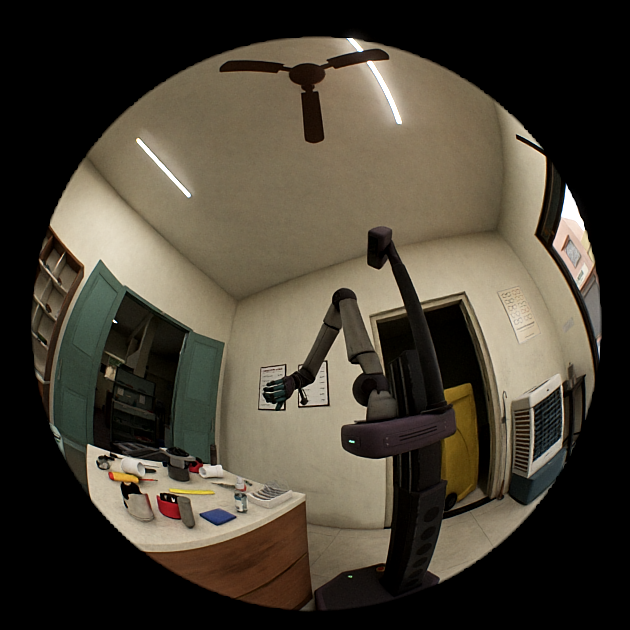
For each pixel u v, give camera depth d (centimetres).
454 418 32.7
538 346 79.6
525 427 50.8
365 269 213.6
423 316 46.9
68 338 37.4
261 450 162.2
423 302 166.6
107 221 76.9
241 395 206.2
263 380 201.3
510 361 96.7
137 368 224.9
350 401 153.9
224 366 240.9
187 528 11.3
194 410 162.1
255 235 192.1
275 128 87.9
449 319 373.7
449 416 33.0
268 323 240.4
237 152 102.8
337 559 44.8
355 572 21.4
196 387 175.8
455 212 148.6
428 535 19.1
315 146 107.3
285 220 178.4
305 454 144.7
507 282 122.0
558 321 60.3
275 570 13.7
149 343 264.5
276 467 147.0
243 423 186.6
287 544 25.0
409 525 25.2
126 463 17.5
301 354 197.7
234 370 229.7
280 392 57.0
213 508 24.0
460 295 151.3
